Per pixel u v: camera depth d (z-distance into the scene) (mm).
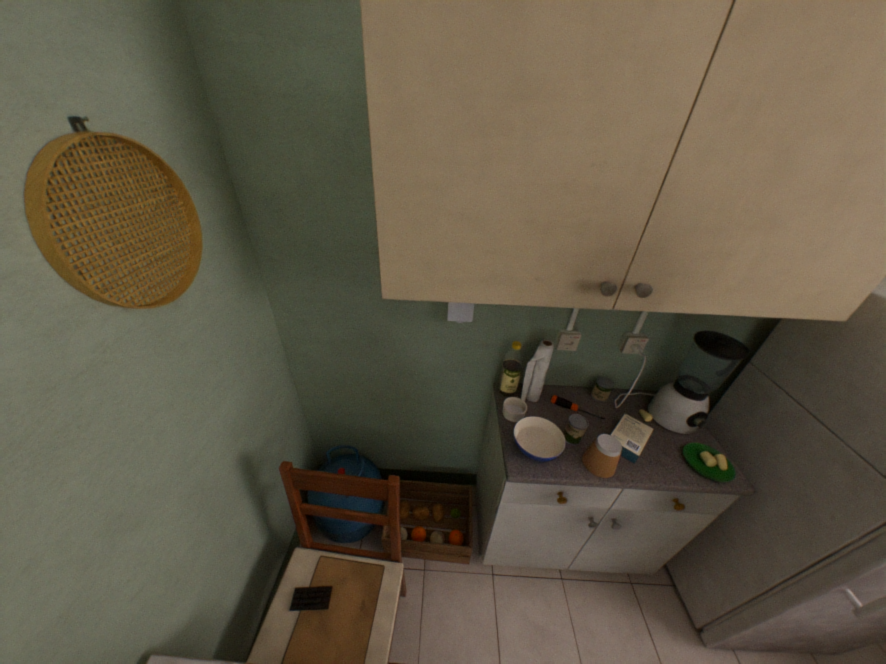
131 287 666
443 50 541
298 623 1013
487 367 1347
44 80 505
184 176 793
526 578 1508
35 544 524
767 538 1070
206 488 926
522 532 1270
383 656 958
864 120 562
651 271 747
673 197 653
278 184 971
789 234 682
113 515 656
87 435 600
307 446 1644
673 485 1010
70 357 566
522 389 1251
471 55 543
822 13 489
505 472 1056
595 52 532
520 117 590
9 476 488
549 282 776
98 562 628
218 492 978
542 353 1147
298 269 1131
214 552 971
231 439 1030
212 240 902
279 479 1363
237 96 847
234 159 937
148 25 674
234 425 1042
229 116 875
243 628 1141
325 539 1625
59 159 526
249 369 1110
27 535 513
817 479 936
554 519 1198
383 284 802
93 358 604
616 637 1339
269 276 1153
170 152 749
